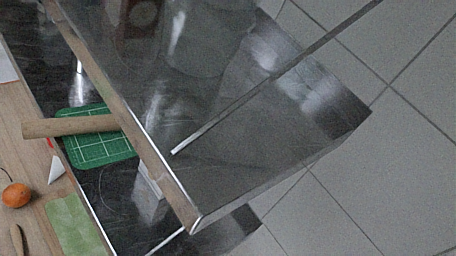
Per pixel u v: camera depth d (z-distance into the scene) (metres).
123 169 0.681
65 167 0.663
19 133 1.140
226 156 0.330
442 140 0.368
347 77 0.434
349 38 0.416
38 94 0.728
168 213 0.652
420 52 0.358
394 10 0.366
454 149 0.361
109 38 0.387
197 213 0.278
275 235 0.652
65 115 0.714
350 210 0.494
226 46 0.469
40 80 0.756
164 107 0.344
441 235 0.400
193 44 0.442
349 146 0.463
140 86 0.352
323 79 0.459
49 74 0.777
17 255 0.899
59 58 0.823
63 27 0.406
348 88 0.436
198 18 0.494
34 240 0.938
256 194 0.348
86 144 0.685
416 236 0.425
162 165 0.302
